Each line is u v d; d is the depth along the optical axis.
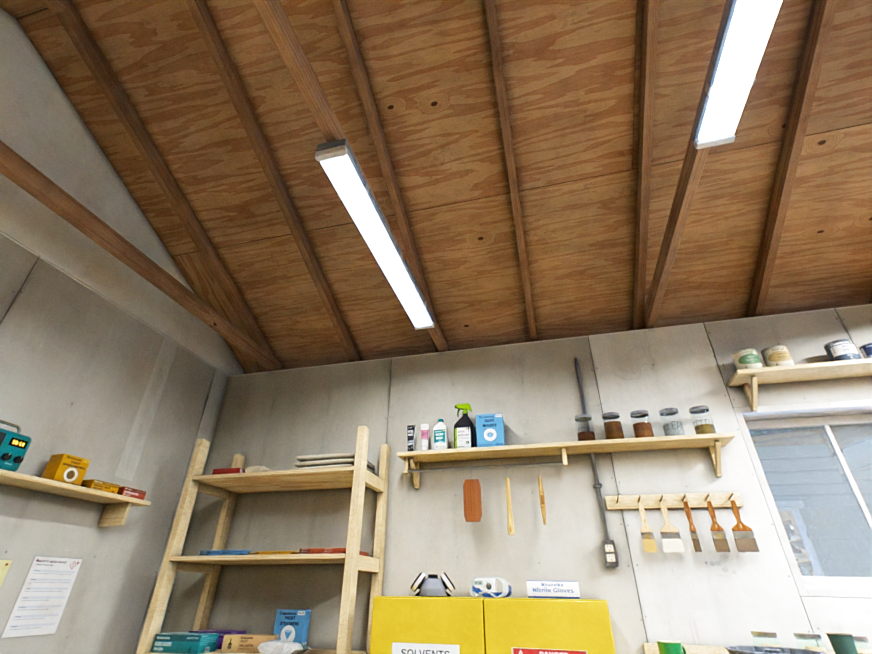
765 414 2.261
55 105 2.254
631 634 1.942
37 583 1.925
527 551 2.194
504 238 2.517
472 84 2.077
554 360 2.642
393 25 1.975
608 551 2.066
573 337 2.683
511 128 2.171
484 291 2.740
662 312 2.692
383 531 2.375
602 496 2.227
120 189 2.549
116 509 2.209
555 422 2.463
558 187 2.315
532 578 2.134
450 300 2.806
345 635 1.861
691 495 2.116
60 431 2.083
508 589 1.837
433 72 2.065
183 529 2.324
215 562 2.347
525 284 2.573
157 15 2.055
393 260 1.989
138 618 2.346
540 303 2.747
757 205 2.264
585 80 2.020
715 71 1.295
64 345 2.146
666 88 2.005
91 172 2.392
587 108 2.085
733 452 2.178
